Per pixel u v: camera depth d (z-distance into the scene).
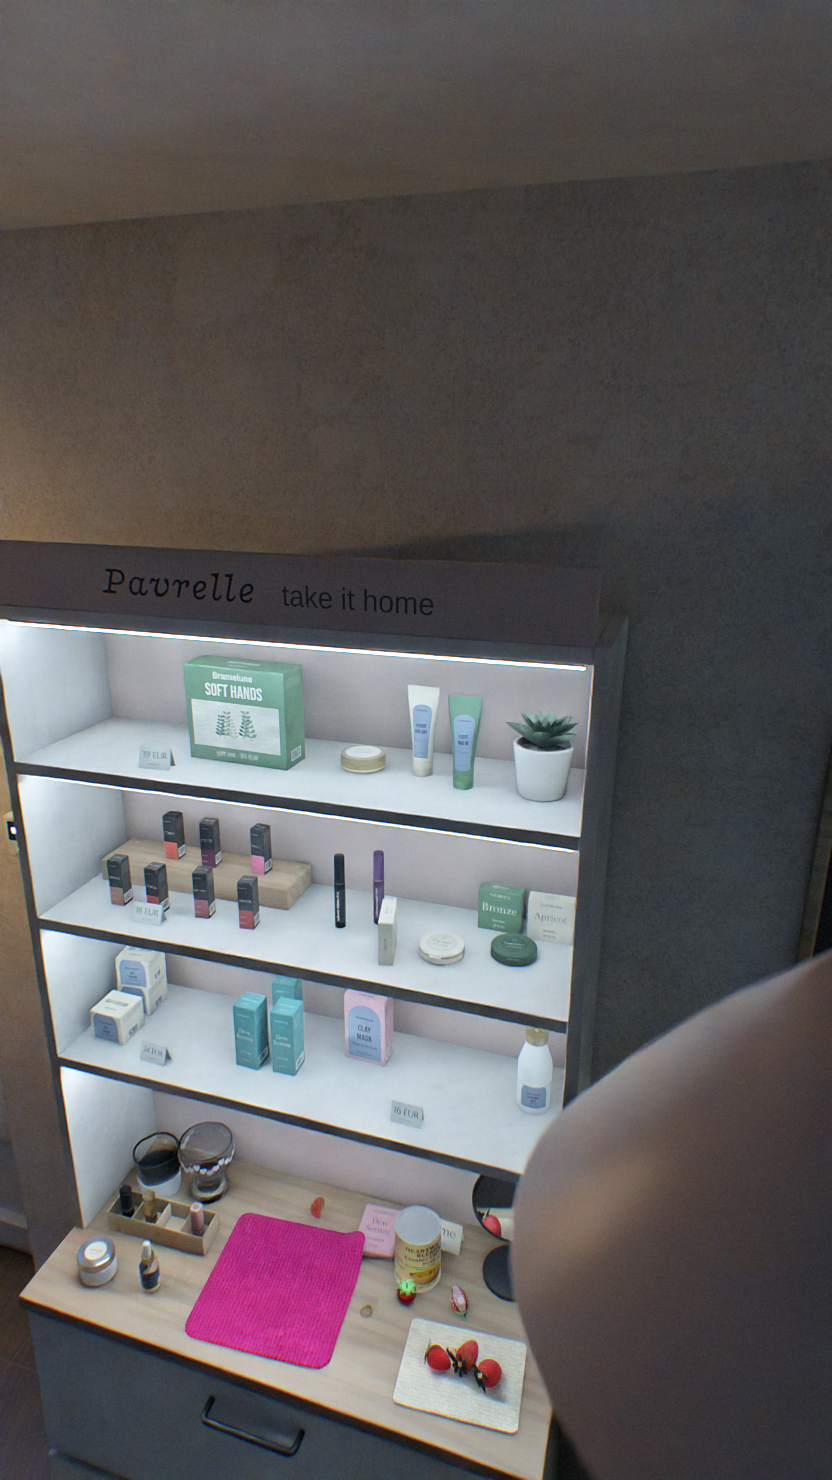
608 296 1.132
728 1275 0.299
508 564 1.020
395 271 1.204
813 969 0.347
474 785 1.252
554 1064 1.496
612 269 1.121
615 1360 0.314
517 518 1.253
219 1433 1.463
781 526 1.151
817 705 1.205
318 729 1.441
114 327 1.358
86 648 1.480
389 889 1.494
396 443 1.275
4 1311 2.357
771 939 1.328
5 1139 2.392
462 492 1.266
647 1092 0.372
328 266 1.229
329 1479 1.406
